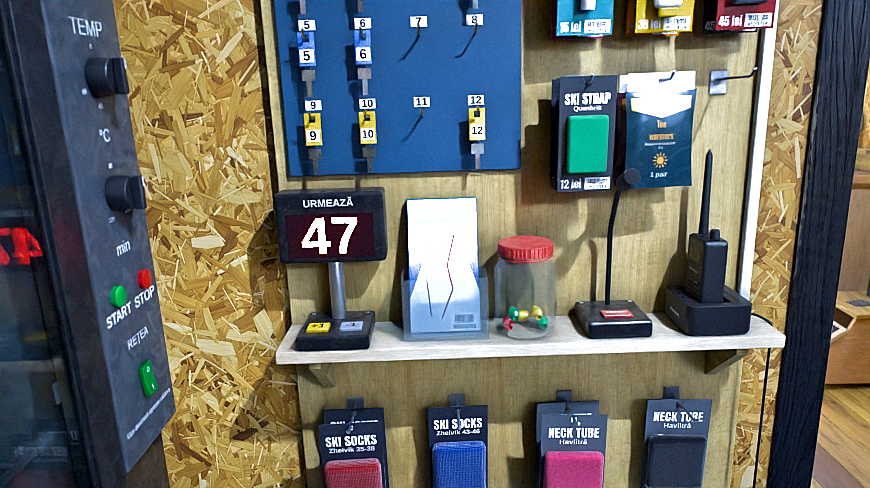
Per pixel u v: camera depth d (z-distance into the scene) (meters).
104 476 0.646
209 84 0.867
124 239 0.703
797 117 0.887
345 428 0.904
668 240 0.914
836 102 0.875
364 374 0.964
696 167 0.887
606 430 0.909
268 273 0.938
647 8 0.780
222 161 0.894
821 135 0.886
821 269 0.937
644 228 0.909
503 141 0.867
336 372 0.962
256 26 0.848
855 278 2.976
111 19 0.691
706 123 0.872
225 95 0.871
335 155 0.870
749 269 0.914
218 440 1.008
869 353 2.680
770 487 1.033
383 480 0.941
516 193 0.894
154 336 0.769
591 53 0.846
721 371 0.968
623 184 0.787
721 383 0.974
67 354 0.599
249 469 1.022
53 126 0.579
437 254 0.882
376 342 0.864
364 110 0.820
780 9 0.850
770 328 0.868
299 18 0.824
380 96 0.850
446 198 0.887
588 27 0.788
